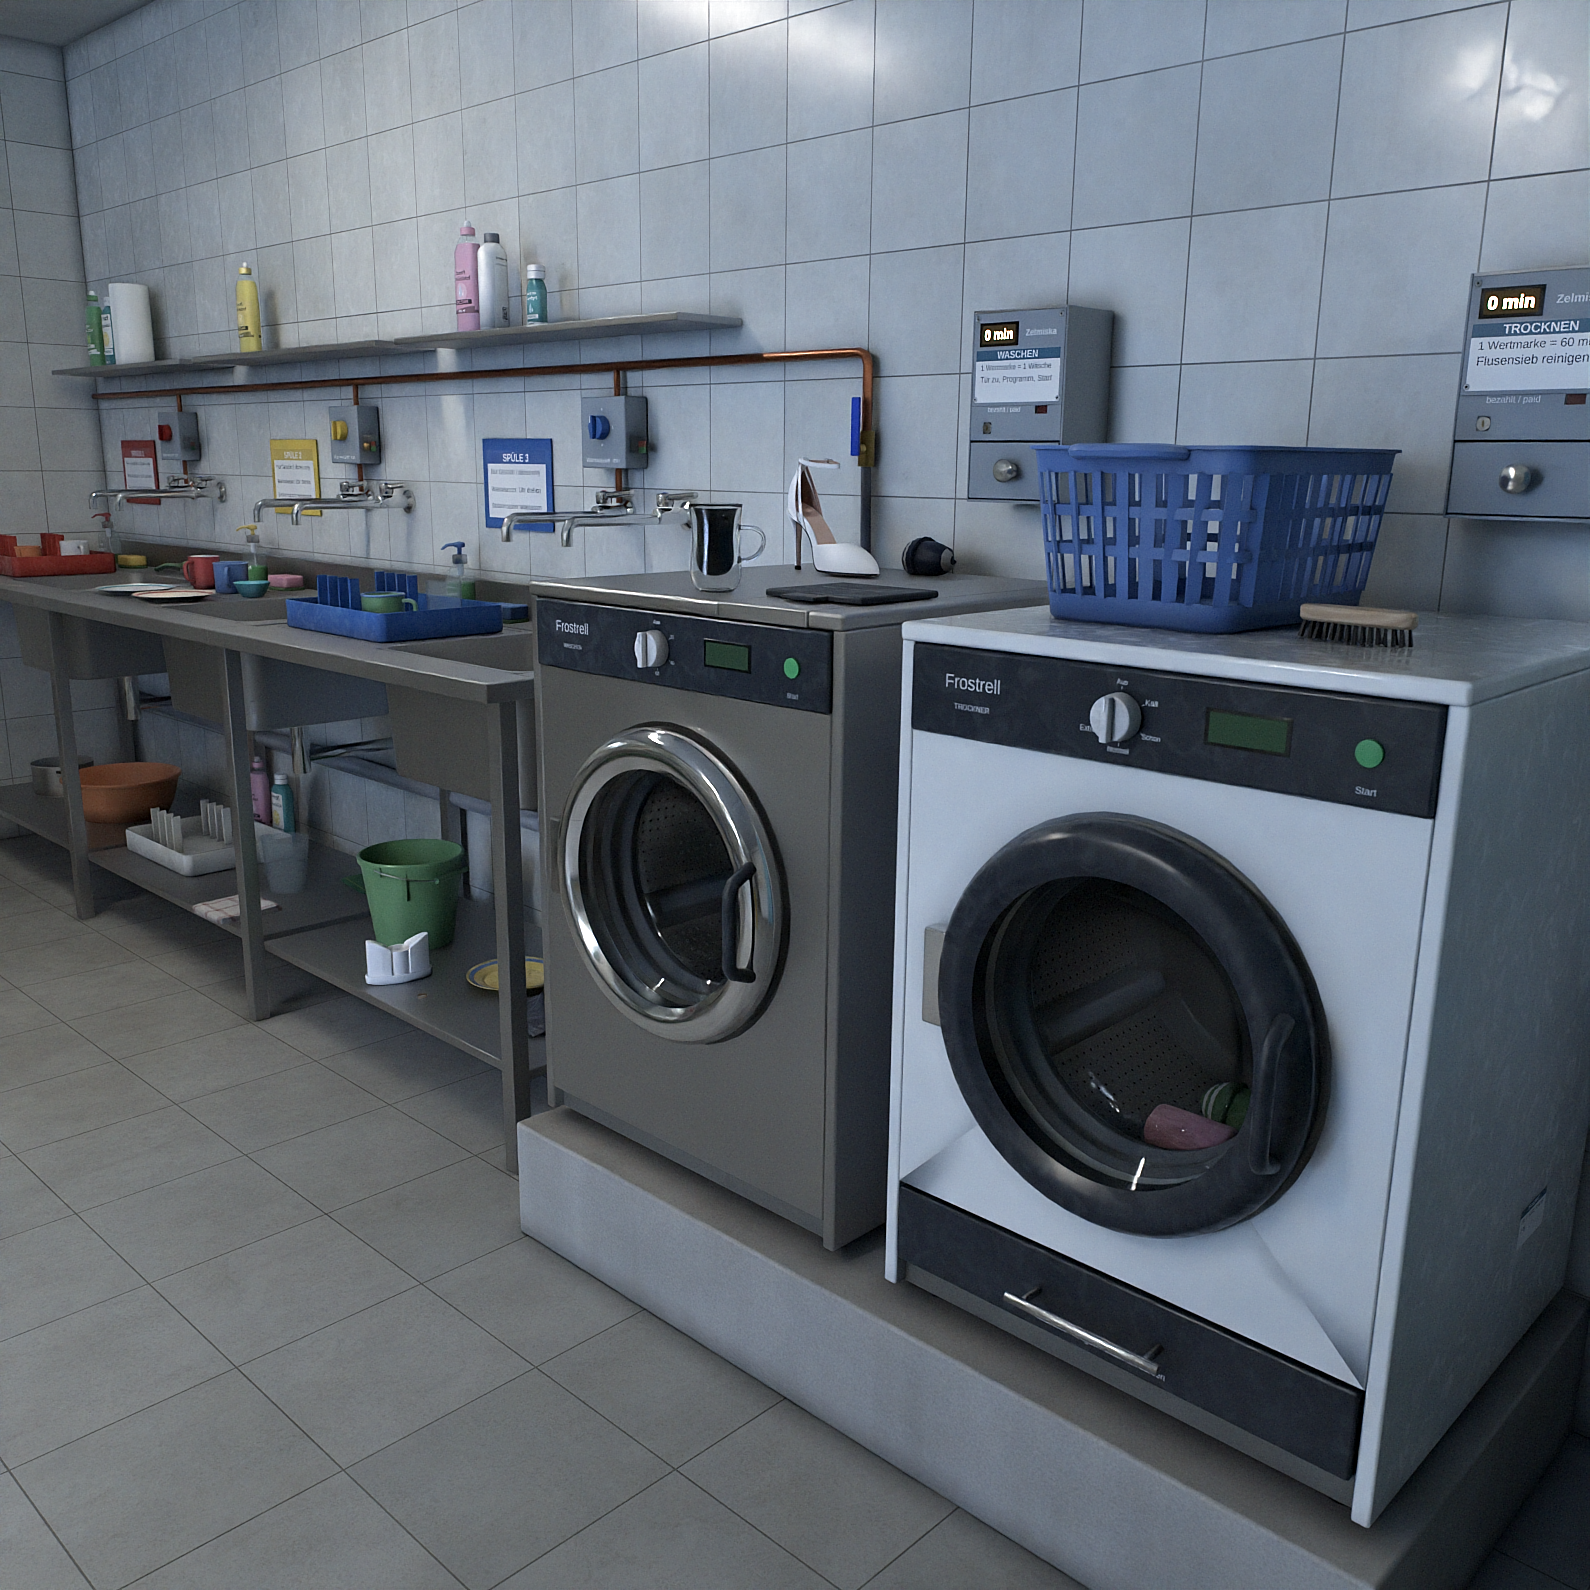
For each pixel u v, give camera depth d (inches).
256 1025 127.64
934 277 91.96
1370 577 75.70
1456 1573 62.97
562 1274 89.26
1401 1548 56.71
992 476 85.57
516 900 97.24
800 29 96.25
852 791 70.54
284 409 153.36
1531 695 53.12
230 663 121.10
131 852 154.97
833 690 69.21
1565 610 69.41
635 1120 86.39
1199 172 78.58
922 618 72.15
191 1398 77.21
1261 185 76.32
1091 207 83.45
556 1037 90.88
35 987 136.17
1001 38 85.76
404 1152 104.67
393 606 115.13
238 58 148.08
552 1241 91.51
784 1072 76.24
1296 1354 57.46
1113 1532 63.07
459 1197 98.40
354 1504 69.53
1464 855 50.80
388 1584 64.63
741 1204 82.34
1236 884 55.27
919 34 89.74
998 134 86.97
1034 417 82.91
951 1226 69.35
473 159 123.40
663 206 108.13
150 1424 75.11
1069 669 59.37
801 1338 75.81
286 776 156.43
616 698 81.00
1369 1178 54.05
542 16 114.16
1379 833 51.61
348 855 154.63
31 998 133.43
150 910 159.40
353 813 157.35
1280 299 76.61
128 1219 95.16
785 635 70.53
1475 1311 62.21
